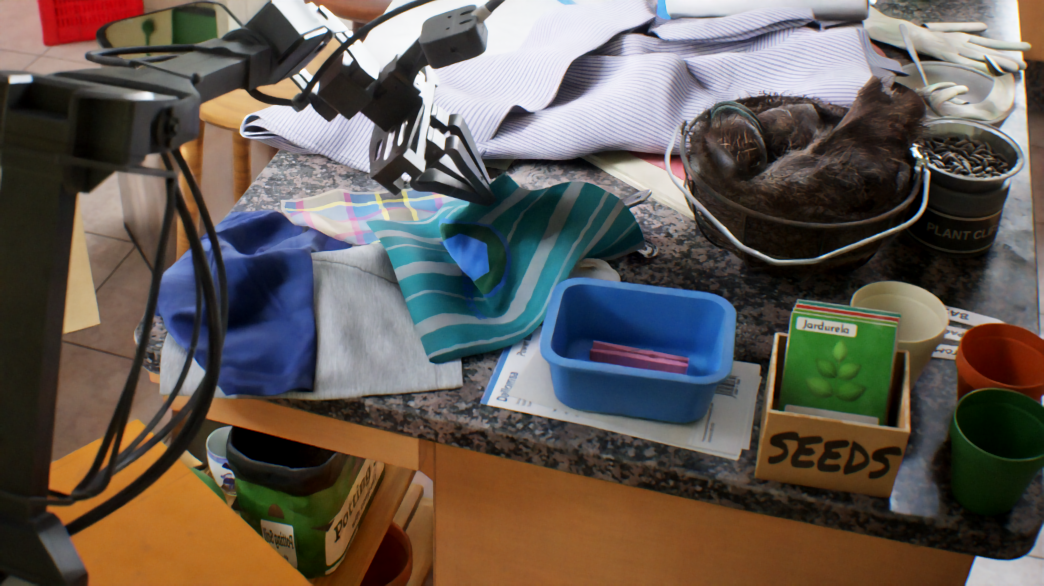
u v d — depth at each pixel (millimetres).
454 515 1192
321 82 1097
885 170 1170
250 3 3661
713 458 1036
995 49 1584
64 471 1073
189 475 1069
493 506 1168
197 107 833
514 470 1137
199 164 2044
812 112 1259
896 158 1200
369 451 1139
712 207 1192
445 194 1138
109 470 789
